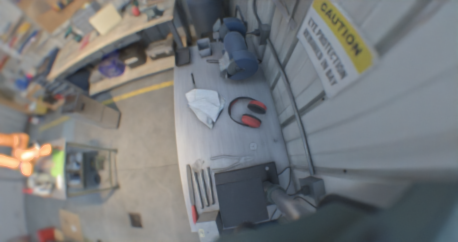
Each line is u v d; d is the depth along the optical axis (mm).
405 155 128
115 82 1651
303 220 156
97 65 1743
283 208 307
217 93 771
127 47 1530
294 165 671
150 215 1292
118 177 1413
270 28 584
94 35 1007
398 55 119
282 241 123
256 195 438
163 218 1290
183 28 1675
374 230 50
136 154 1509
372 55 165
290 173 653
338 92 280
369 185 205
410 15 79
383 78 158
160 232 1233
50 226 981
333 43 252
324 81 323
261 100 778
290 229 144
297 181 609
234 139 717
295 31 396
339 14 203
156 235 1217
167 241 1201
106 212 1253
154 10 907
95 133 1585
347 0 171
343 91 267
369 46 165
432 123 82
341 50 236
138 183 1404
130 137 1572
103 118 1328
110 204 1295
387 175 173
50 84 1106
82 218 1172
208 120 741
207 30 1356
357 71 210
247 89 799
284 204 312
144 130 1599
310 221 147
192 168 674
